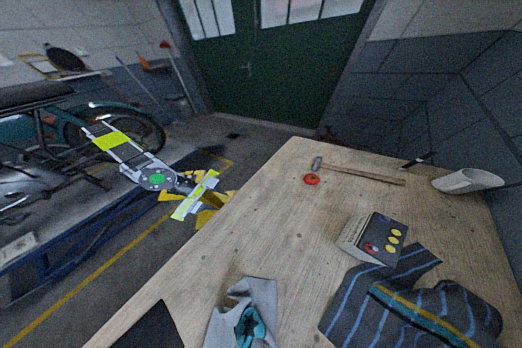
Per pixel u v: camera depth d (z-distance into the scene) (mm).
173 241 1159
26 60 1532
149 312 297
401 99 1211
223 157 1920
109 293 949
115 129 377
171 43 2001
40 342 815
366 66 1153
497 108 543
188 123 2882
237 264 351
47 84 677
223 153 1988
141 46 2176
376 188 466
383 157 566
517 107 480
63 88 714
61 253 1184
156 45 2187
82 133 2168
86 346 277
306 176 490
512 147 425
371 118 1459
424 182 464
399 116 1319
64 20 1582
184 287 329
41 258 1138
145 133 2571
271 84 1912
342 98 1444
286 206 453
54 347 795
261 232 402
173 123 2925
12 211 1598
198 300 309
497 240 331
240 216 444
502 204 368
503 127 481
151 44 2225
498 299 266
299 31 1316
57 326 857
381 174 506
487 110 580
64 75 1619
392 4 864
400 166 523
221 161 1861
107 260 1105
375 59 1094
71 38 1675
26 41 1480
